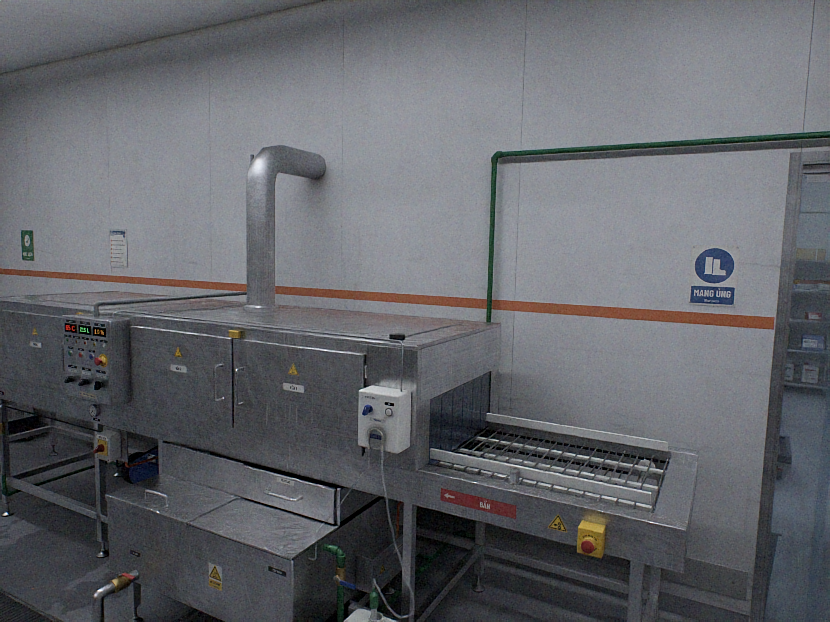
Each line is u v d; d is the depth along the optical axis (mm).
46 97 4956
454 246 3263
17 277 5382
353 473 2382
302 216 3755
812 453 5363
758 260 2572
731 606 2733
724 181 2610
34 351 3347
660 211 2745
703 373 2712
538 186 3011
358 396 2290
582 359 2973
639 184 2780
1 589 2961
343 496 2443
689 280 2707
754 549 2668
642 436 2863
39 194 5114
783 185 2506
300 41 3654
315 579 2282
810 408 7007
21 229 5290
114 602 2875
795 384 7711
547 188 2990
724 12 2560
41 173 5076
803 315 8052
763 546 2646
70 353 3007
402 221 3408
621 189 2820
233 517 2454
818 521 3961
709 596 2775
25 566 3175
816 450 5452
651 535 1843
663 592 2871
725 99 2584
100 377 2914
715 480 2723
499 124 3084
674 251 2730
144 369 2895
